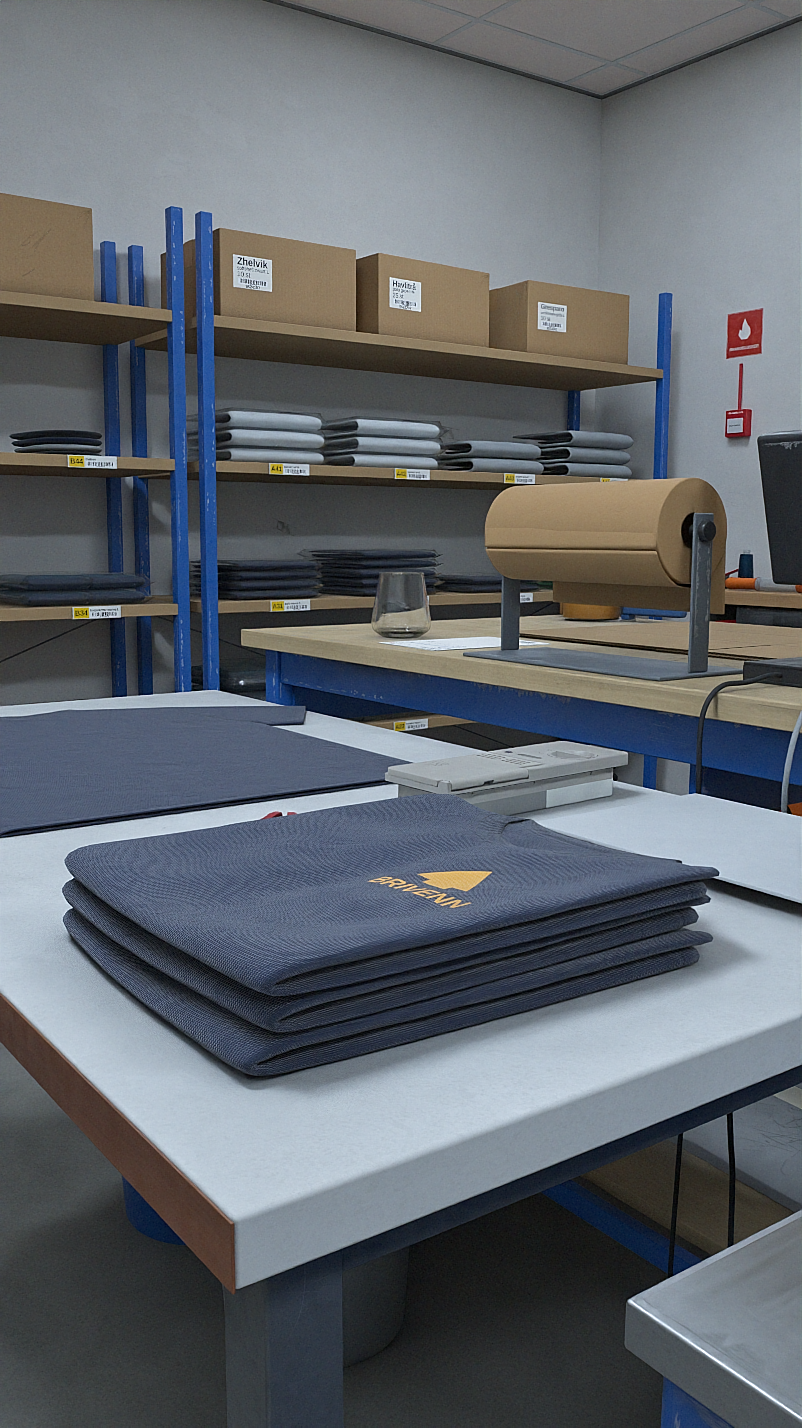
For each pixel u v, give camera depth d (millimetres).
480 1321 1626
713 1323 454
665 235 4303
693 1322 454
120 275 3514
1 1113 2212
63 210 2960
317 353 3638
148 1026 634
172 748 1444
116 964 691
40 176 3345
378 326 3510
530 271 4396
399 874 732
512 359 3765
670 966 713
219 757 1386
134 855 758
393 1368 1531
